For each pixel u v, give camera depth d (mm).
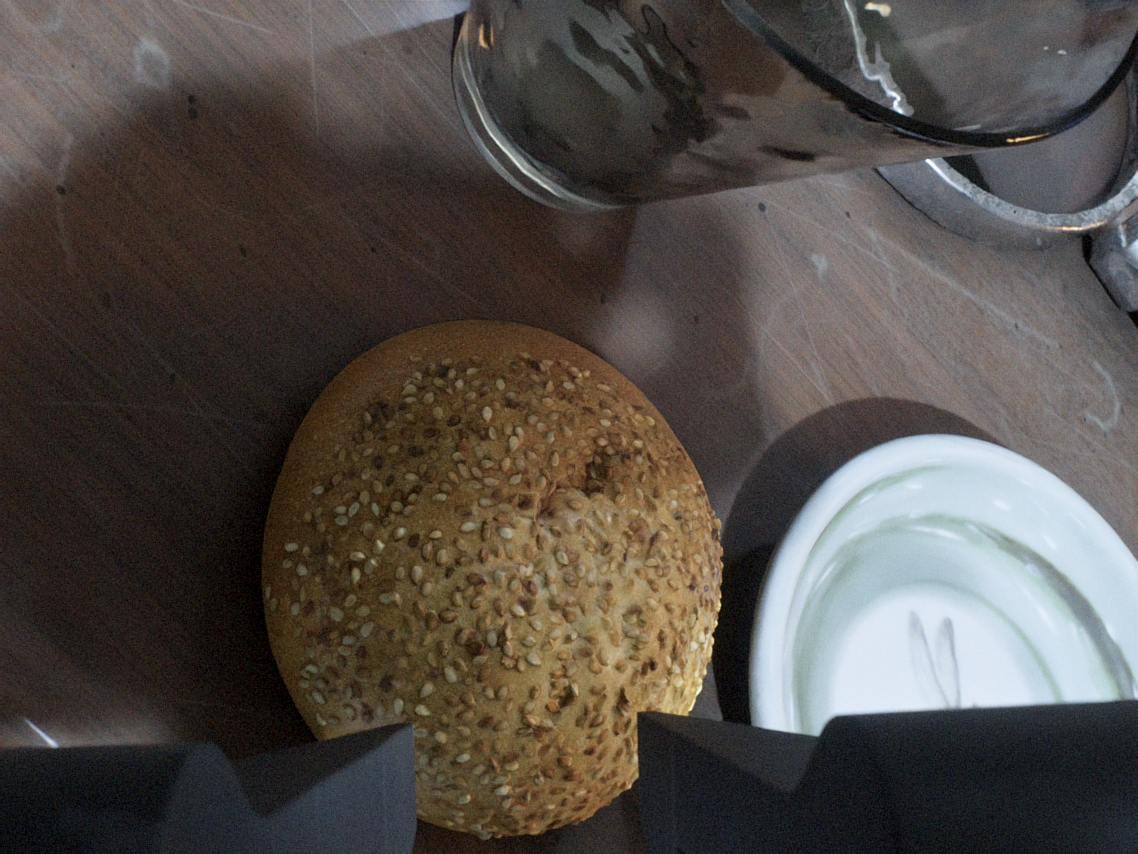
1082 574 308
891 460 284
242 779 123
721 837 125
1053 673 308
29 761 90
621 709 231
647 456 245
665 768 146
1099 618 309
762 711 256
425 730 223
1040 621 309
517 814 232
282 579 229
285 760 134
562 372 245
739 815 119
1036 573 308
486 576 224
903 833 85
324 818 121
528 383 239
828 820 97
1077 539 306
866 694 286
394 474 227
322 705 228
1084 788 87
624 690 231
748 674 261
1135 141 368
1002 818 86
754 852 115
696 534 247
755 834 115
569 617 227
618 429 243
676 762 141
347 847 129
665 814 147
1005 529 306
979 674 300
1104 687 308
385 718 224
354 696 224
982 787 87
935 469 293
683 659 240
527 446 233
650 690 236
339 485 229
